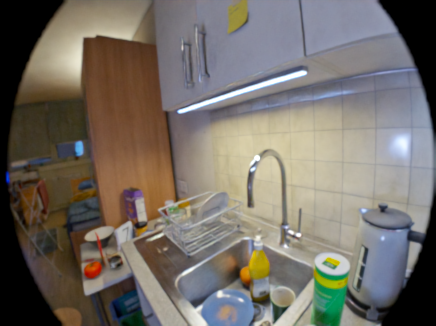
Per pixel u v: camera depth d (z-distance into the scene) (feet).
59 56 7.109
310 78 1.816
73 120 14.581
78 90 12.450
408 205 1.525
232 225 3.082
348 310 1.359
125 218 4.702
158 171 5.210
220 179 3.790
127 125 4.620
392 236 1.148
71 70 8.898
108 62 4.217
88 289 2.585
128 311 4.353
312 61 1.307
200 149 4.270
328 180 2.144
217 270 2.377
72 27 5.440
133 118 4.703
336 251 2.128
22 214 11.603
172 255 2.454
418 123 1.377
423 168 1.386
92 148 4.283
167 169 5.377
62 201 14.160
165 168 5.337
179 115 4.812
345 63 1.359
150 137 5.014
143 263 2.297
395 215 1.247
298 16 1.181
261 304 2.139
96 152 4.205
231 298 2.250
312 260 2.039
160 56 2.912
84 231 6.841
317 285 1.133
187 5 2.149
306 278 2.013
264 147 2.811
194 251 2.504
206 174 4.229
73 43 6.463
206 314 2.043
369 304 1.234
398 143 1.546
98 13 5.162
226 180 3.642
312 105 2.162
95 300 2.677
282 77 1.549
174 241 2.793
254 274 2.124
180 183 5.299
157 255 2.474
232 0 1.594
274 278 2.379
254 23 1.467
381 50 1.054
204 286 2.247
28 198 10.983
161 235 2.995
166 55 2.745
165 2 2.564
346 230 2.043
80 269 6.709
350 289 1.423
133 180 4.792
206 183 4.285
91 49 3.946
